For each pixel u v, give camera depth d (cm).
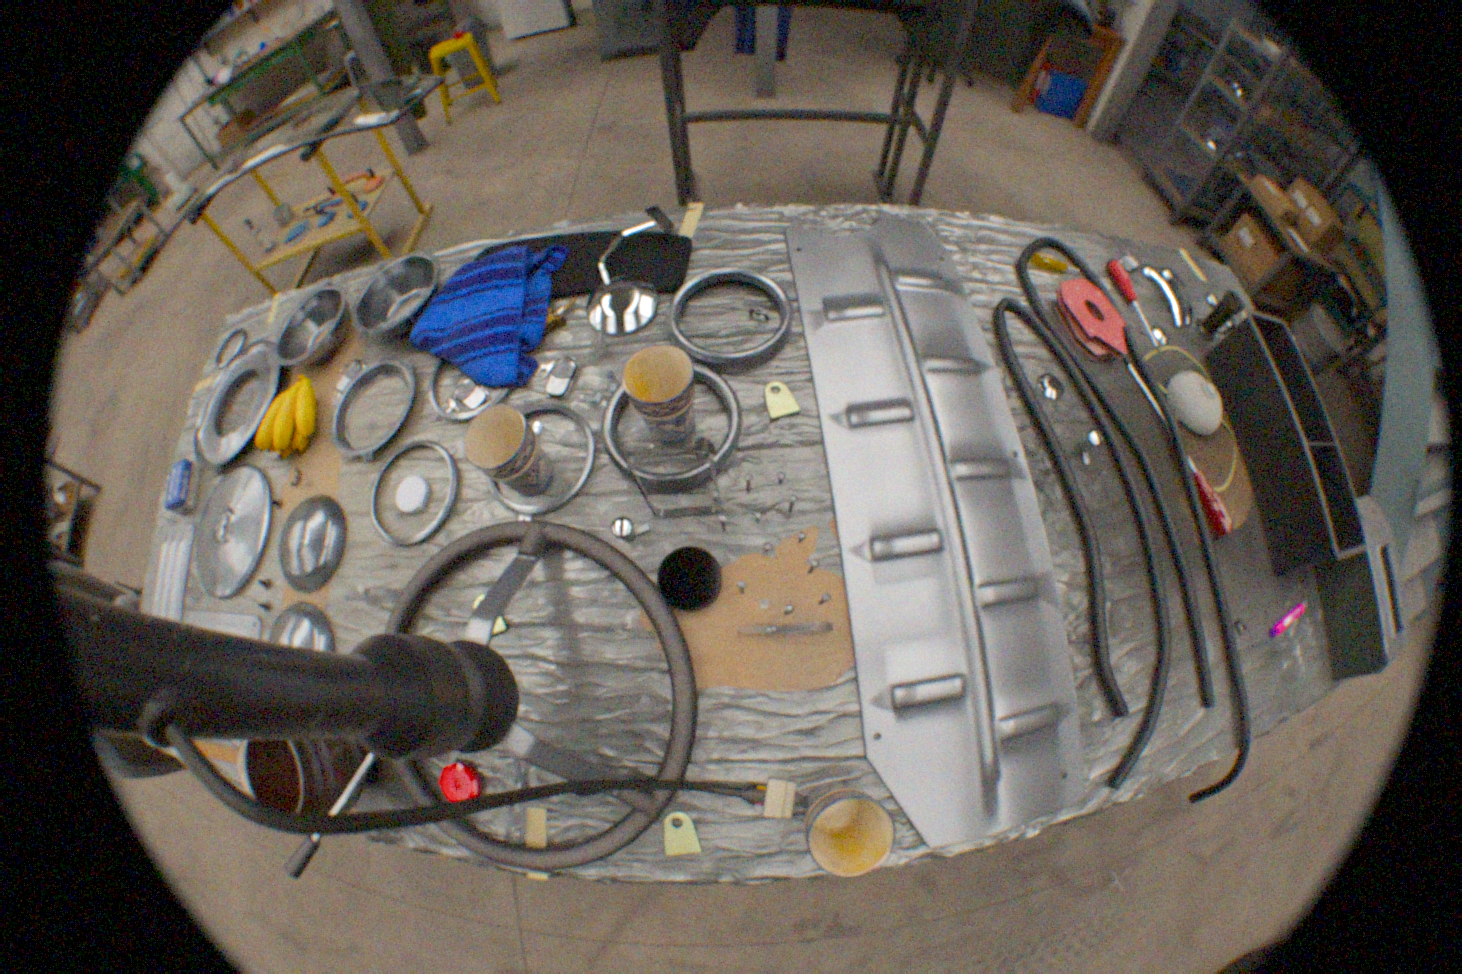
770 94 224.5
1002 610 52.6
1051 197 201.3
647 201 192.0
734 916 102.1
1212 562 53.6
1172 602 53.2
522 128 223.5
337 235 151.9
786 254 73.3
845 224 76.1
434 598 54.3
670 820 45.4
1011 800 44.4
